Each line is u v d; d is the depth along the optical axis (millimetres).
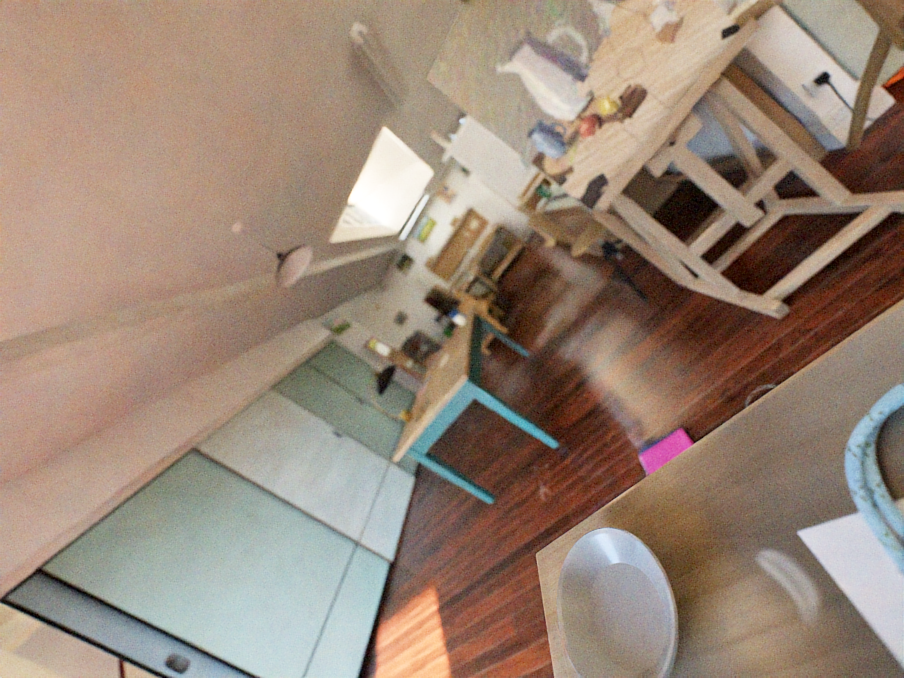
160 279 1918
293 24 1671
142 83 1249
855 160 1234
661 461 1159
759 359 1098
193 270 2117
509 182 4871
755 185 1131
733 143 1204
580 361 2117
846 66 1248
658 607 181
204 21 1307
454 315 2874
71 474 2001
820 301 1038
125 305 1809
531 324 3465
